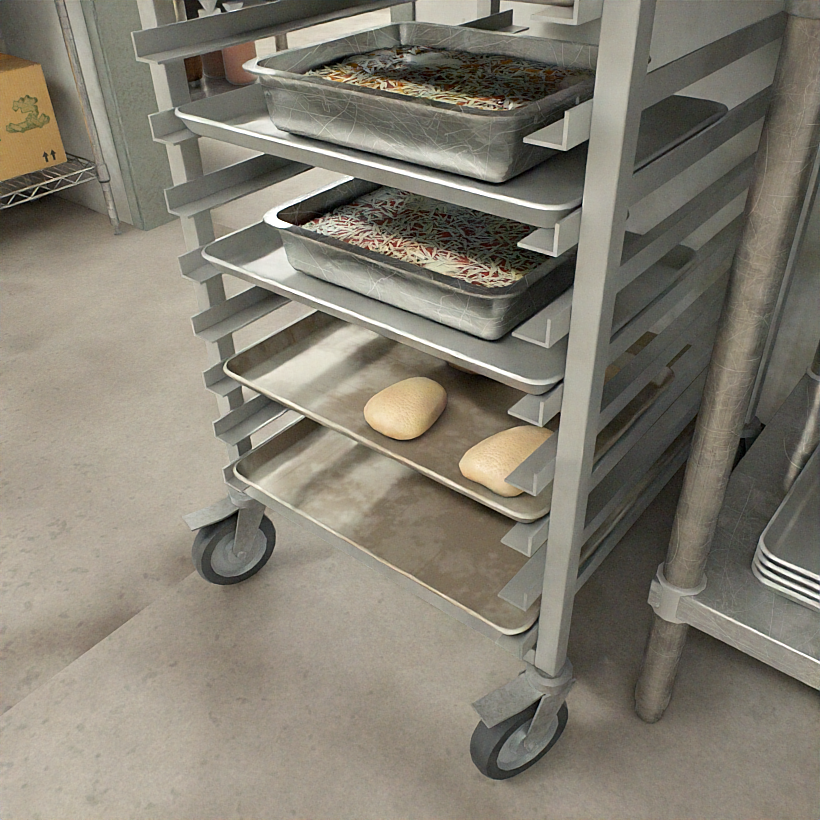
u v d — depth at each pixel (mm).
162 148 2244
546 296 803
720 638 852
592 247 596
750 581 870
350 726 1021
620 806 930
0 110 2012
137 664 1105
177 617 1169
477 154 664
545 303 818
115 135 2160
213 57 2630
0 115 2016
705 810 924
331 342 1080
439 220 890
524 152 673
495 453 831
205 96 2502
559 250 583
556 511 754
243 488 1080
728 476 777
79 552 1279
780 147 590
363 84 769
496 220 886
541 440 851
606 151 553
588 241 595
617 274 618
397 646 1119
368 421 912
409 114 685
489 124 640
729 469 768
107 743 1010
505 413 942
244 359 1021
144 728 1026
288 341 1069
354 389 989
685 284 837
